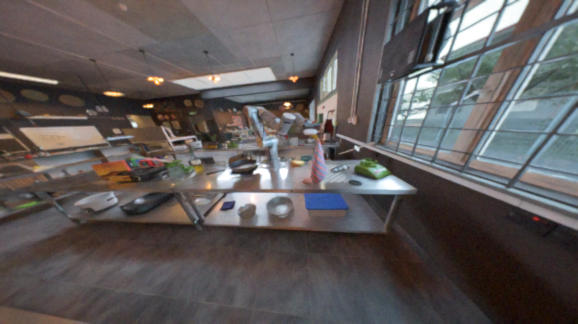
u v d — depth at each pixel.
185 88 5.380
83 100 4.830
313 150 4.027
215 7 1.826
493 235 0.545
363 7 1.372
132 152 4.334
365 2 1.350
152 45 2.534
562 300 0.406
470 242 0.624
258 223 1.130
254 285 0.814
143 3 1.693
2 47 2.292
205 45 2.655
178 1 1.701
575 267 0.382
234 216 1.239
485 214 0.565
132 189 1.028
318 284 0.796
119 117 5.771
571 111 0.356
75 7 1.680
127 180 1.153
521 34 0.418
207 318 0.688
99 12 1.773
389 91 1.166
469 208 0.618
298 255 0.975
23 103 3.767
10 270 1.023
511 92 0.455
